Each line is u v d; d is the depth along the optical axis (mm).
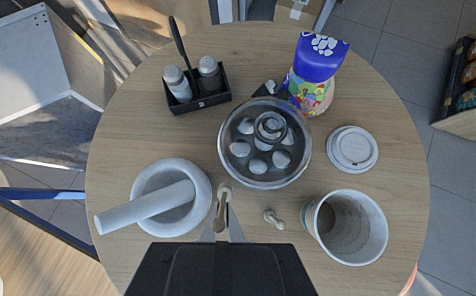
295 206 344
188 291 72
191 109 384
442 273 1249
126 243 338
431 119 1497
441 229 1311
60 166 1067
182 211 320
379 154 362
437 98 1537
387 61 1629
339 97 392
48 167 1494
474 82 1384
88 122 858
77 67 785
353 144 355
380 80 398
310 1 978
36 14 756
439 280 1241
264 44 427
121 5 1376
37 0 1353
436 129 1477
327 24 1735
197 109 391
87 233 1371
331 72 267
